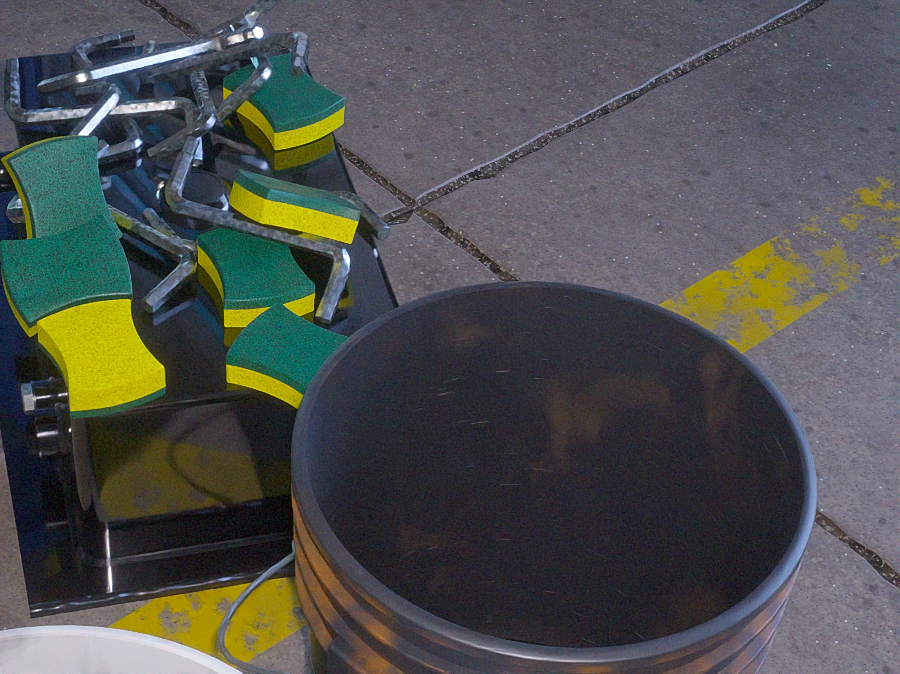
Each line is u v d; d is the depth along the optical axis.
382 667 1.118
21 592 1.533
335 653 1.126
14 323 1.744
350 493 1.292
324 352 1.471
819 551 1.620
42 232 1.533
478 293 1.262
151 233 1.566
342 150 1.968
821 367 1.780
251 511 1.561
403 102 2.024
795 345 1.799
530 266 1.853
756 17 2.181
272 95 1.695
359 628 1.125
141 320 1.522
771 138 2.023
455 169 1.951
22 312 1.485
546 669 1.057
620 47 2.122
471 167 1.955
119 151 1.652
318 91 1.703
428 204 1.909
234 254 1.543
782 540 1.194
